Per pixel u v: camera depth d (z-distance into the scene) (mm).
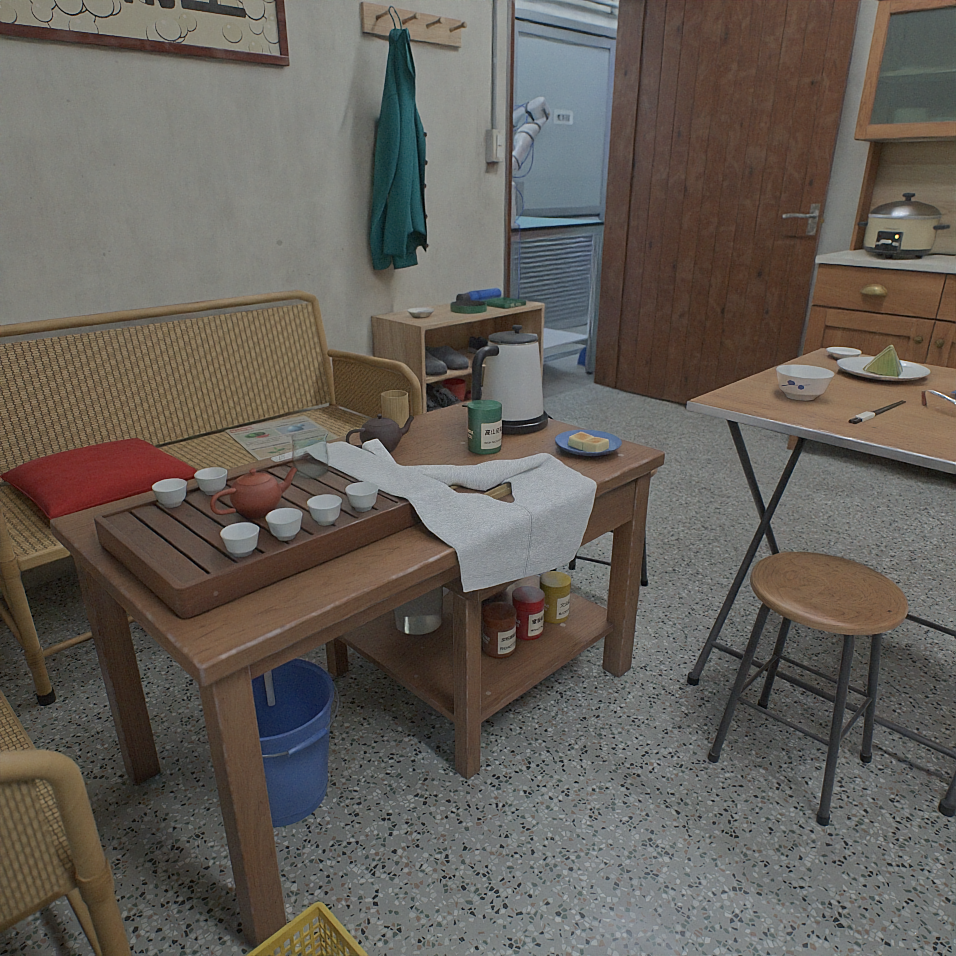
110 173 2074
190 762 1573
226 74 2222
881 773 1546
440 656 1674
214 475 1321
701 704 1746
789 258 3383
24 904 838
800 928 1229
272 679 1513
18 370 1981
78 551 1212
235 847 1103
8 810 794
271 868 1141
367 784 1517
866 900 1276
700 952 1191
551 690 1793
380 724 1682
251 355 2441
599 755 1593
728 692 1786
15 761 777
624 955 1186
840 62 3025
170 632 989
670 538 2538
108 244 2121
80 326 2077
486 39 2879
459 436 1725
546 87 5033
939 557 2415
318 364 2619
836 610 1329
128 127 2074
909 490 2924
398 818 1437
